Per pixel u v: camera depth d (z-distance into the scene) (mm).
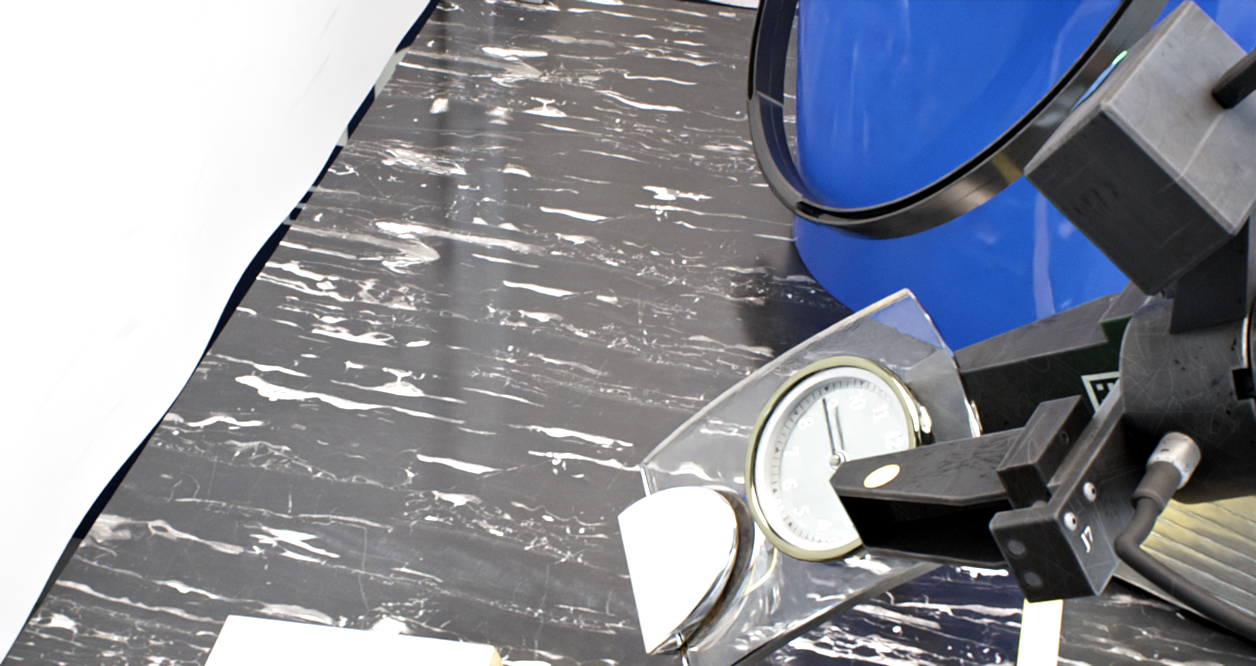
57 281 843
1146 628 852
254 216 1057
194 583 873
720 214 1098
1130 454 575
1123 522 565
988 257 962
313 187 1712
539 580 875
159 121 903
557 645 844
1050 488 563
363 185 1120
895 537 632
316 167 1124
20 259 806
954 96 920
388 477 927
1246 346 554
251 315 1025
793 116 1178
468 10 1279
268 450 942
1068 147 535
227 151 1006
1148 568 535
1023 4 880
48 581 2083
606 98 1194
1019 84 903
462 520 905
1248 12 889
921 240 973
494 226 1088
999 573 878
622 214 1098
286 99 1064
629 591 869
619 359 997
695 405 969
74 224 849
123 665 835
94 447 905
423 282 1048
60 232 838
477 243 1076
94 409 898
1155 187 527
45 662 836
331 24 1115
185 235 955
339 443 946
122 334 909
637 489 921
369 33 1183
